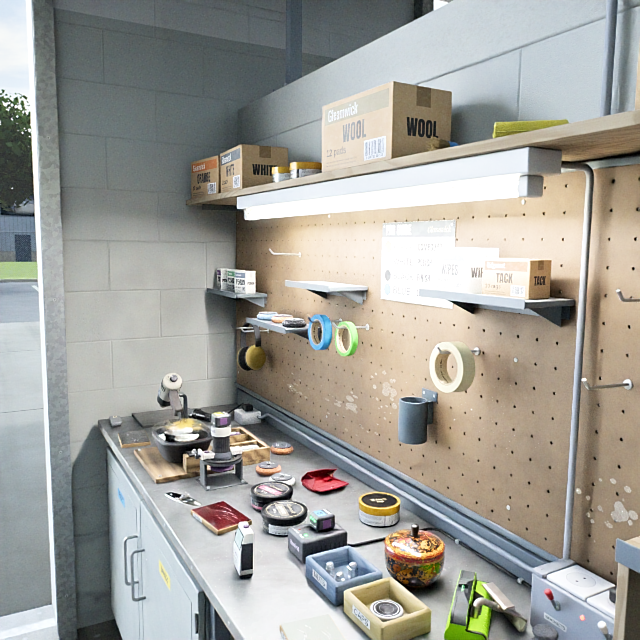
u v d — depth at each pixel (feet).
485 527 4.711
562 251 3.917
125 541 6.600
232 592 4.202
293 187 5.736
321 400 6.834
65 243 7.922
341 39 9.492
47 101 7.437
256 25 8.819
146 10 8.083
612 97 3.657
